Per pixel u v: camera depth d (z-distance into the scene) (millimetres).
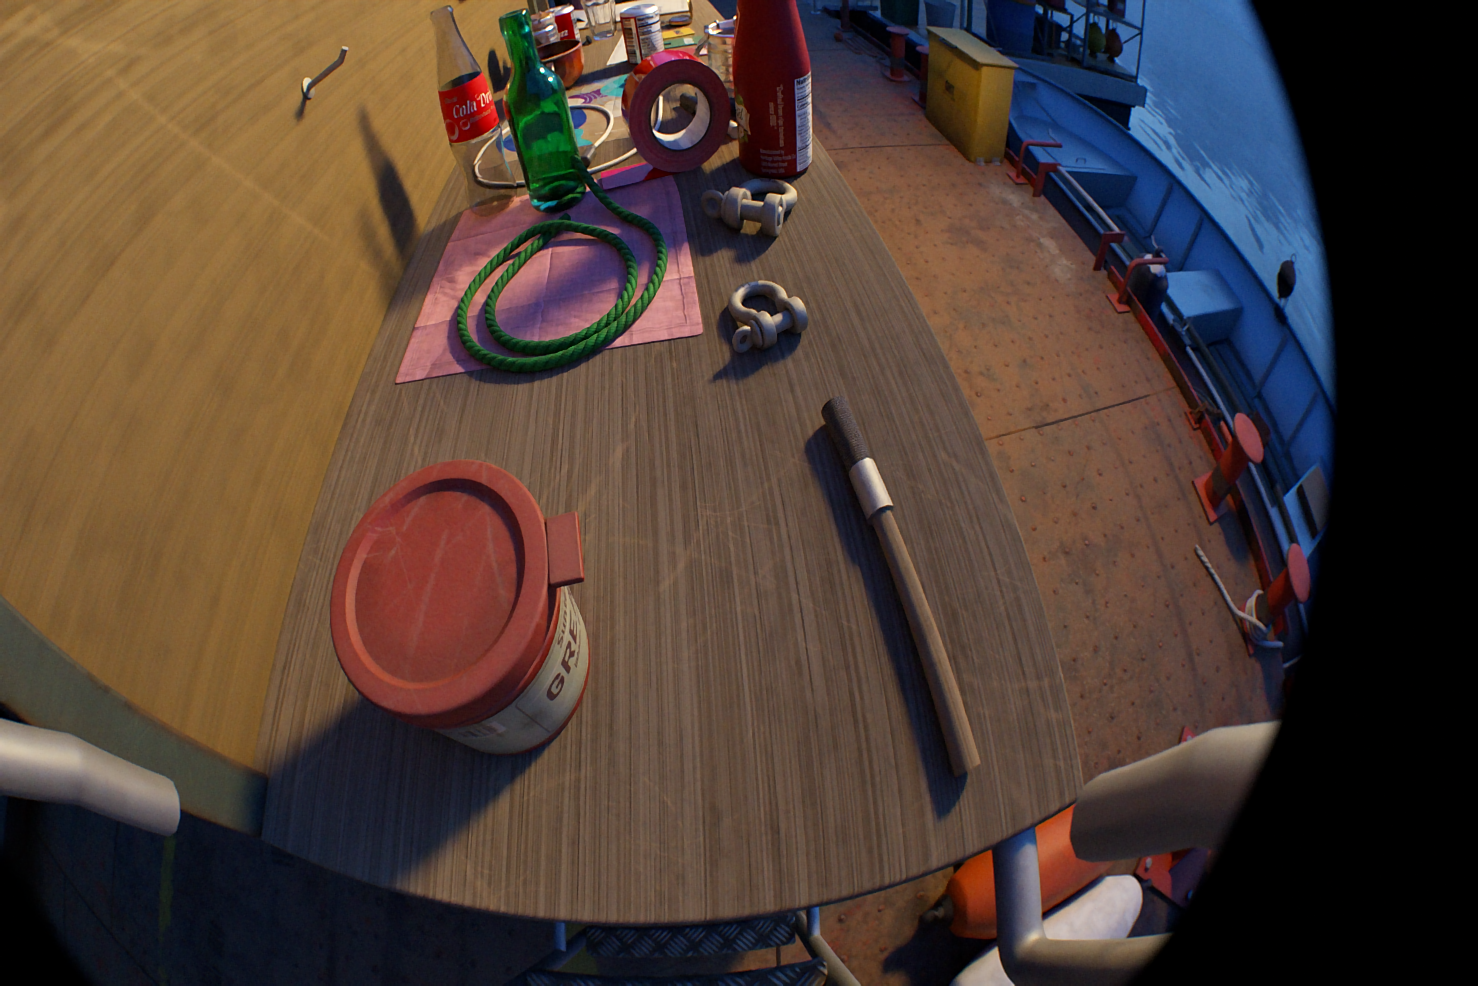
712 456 315
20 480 118
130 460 193
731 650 241
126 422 193
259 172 311
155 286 217
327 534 338
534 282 463
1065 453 1027
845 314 362
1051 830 469
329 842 204
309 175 373
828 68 2852
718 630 249
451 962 673
